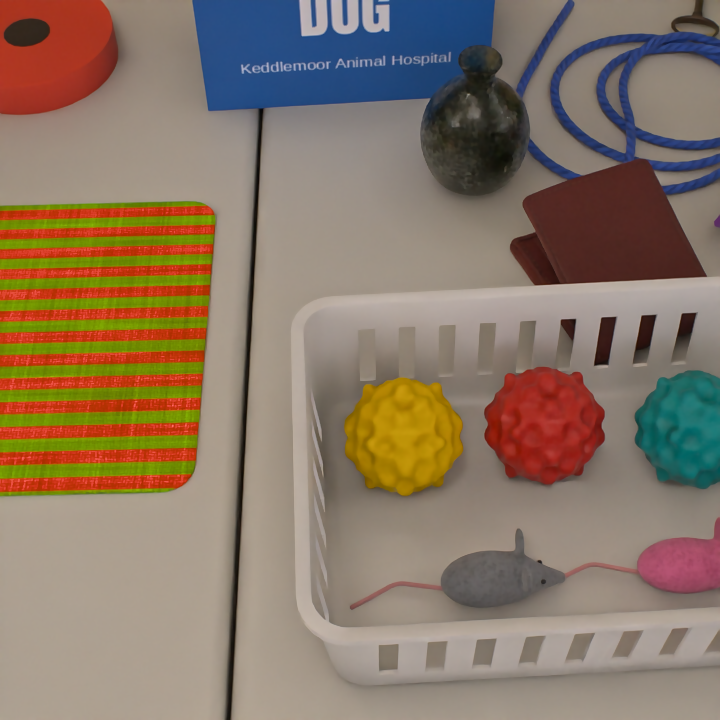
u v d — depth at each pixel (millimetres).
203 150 849
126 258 783
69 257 784
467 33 839
